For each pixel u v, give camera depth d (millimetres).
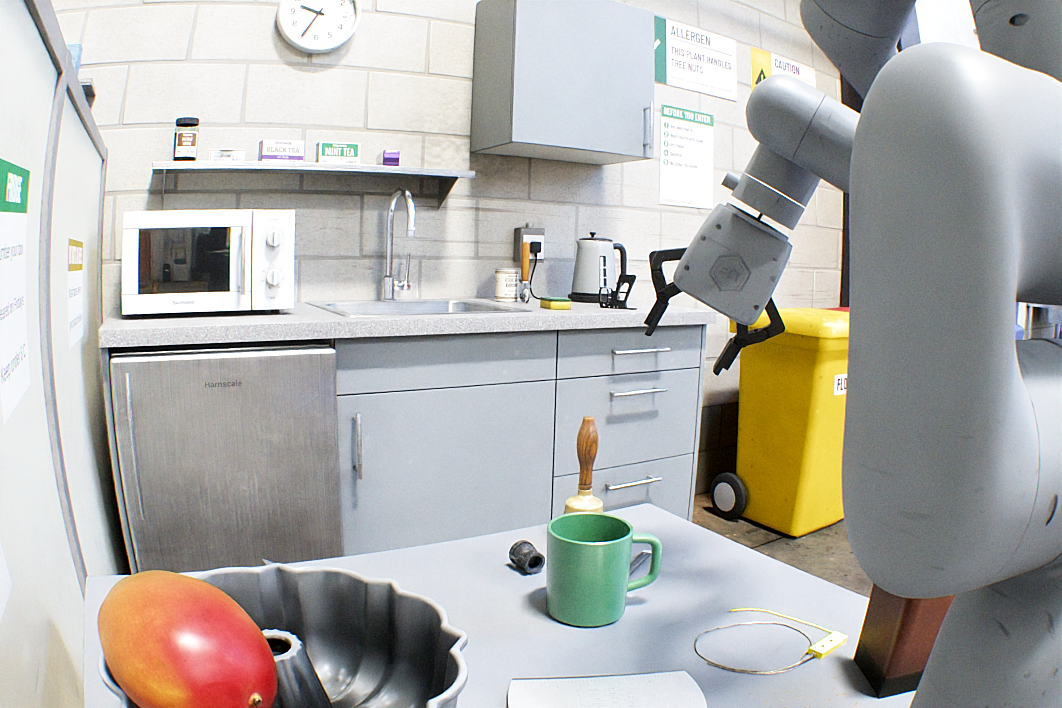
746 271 706
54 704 481
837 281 3508
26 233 707
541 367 1964
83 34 1659
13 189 600
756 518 2746
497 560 789
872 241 219
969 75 176
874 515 210
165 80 1850
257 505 1567
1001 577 191
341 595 532
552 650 594
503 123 2187
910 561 193
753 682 527
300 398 1598
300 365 1589
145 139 1850
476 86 2346
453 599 688
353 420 1711
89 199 1483
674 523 912
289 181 2110
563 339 1989
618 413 2119
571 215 2641
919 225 192
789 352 2549
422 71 2279
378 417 1743
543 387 1975
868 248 223
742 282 710
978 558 178
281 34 2013
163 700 281
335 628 532
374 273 2291
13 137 565
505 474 1947
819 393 2457
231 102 1976
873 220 218
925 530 187
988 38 225
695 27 2848
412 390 1791
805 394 2494
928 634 457
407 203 2054
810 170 612
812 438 2493
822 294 3450
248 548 1563
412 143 2299
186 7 1835
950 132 178
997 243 168
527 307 2149
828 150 578
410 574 741
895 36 438
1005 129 167
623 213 2759
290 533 1615
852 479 229
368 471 1745
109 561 1394
